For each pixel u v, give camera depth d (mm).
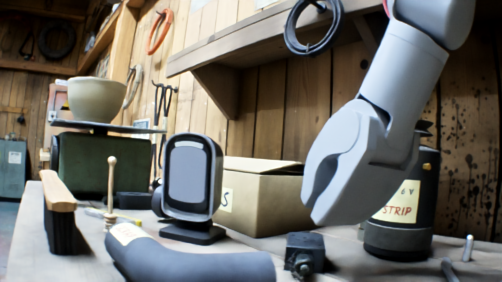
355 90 690
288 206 505
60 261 265
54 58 4298
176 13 1591
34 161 4262
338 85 730
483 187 434
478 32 444
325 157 295
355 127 260
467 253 314
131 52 2221
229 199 521
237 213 501
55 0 4120
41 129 4318
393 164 276
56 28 4361
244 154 1005
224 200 532
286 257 328
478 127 452
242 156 1012
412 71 229
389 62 241
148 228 463
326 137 296
